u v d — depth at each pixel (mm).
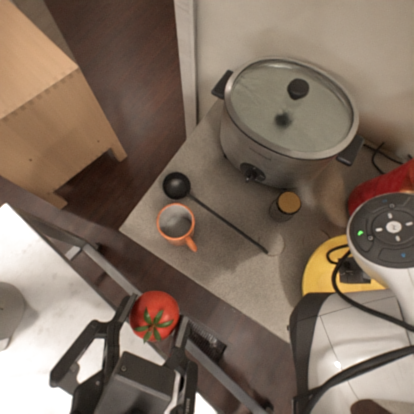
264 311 613
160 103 1693
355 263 432
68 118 1075
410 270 205
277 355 1265
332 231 672
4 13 1024
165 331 303
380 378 224
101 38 1854
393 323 218
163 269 1381
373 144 750
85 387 231
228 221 649
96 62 1789
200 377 1234
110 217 1463
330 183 712
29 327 647
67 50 1586
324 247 587
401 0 477
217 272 639
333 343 244
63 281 680
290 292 627
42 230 892
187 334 302
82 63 1785
